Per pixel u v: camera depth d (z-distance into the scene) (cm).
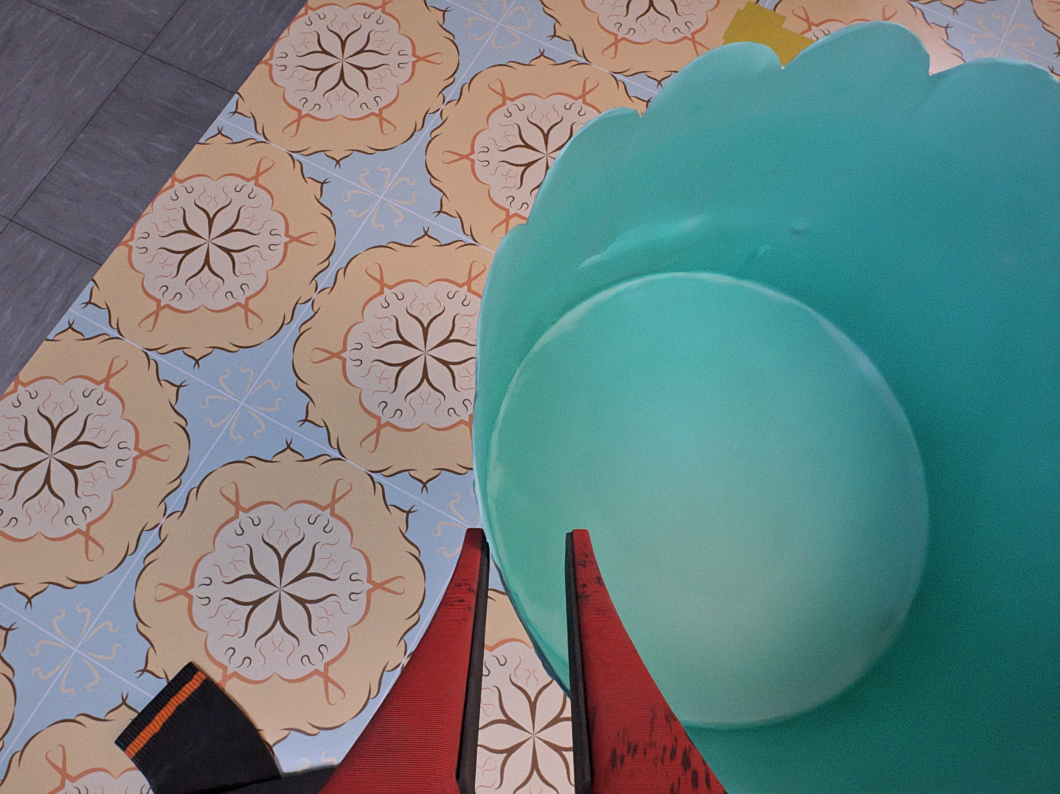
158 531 57.7
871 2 72.9
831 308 30.9
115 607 56.0
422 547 57.5
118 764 53.0
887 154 24.1
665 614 27.7
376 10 72.0
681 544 28.3
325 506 58.3
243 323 62.6
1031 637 23.1
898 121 22.9
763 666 27.7
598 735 11.9
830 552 29.0
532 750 53.5
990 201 23.7
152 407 60.5
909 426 30.7
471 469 59.3
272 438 59.9
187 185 66.3
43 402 60.5
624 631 14.1
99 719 53.8
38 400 60.6
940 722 22.8
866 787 20.2
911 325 28.8
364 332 62.5
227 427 60.1
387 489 58.8
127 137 167.2
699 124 21.9
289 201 66.0
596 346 29.9
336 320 62.8
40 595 56.2
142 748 52.4
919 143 23.4
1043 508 24.9
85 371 61.3
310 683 54.6
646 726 12.1
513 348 26.2
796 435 30.0
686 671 27.3
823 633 28.2
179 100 170.2
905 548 29.5
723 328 30.8
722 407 29.9
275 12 177.5
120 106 169.6
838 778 21.1
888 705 25.2
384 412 60.6
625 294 30.7
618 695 12.6
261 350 62.0
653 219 26.6
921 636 27.3
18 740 53.3
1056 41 71.8
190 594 56.3
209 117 168.9
